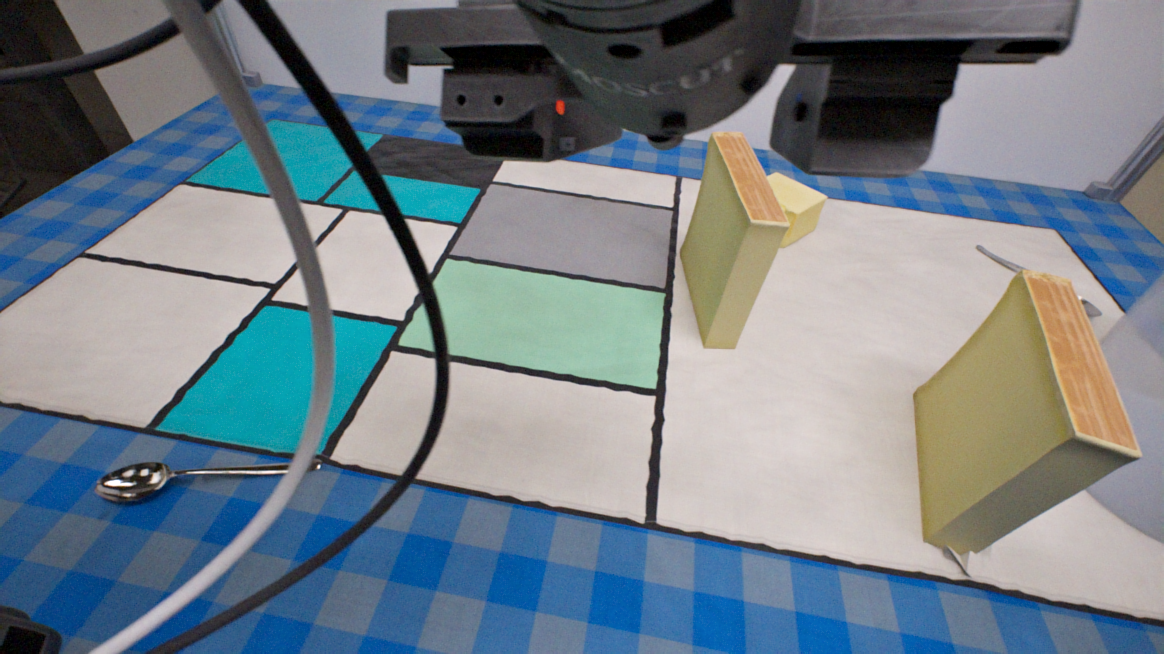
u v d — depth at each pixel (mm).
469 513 363
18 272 506
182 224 573
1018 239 647
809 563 352
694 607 328
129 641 146
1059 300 333
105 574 322
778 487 389
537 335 485
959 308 547
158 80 975
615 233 607
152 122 1041
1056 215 695
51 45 1661
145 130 1057
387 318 490
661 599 330
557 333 488
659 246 594
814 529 368
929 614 333
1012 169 742
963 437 358
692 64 91
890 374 476
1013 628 330
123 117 1044
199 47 89
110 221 571
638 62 88
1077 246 645
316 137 729
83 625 303
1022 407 307
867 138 141
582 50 88
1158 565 363
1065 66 648
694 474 393
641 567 343
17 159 2013
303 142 717
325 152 701
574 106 182
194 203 602
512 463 391
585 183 683
